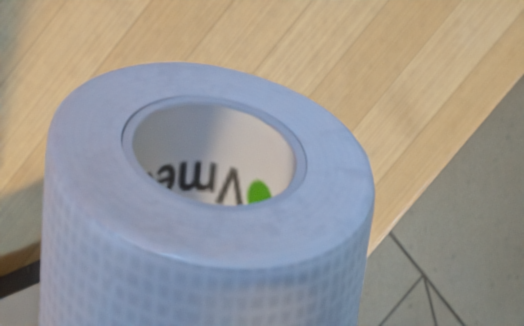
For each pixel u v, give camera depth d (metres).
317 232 0.148
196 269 0.141
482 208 1.443
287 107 0.171
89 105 0.163
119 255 0.143
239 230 0.146
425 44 0.395
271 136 0.168
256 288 0.142
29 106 0.366
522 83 1.392
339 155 0.163
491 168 1.425
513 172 1.436
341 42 0.386
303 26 0.380
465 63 0.401
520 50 0.405
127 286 0.144
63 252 0.150
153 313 0.144
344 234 0.149
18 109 0.365
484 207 1.443
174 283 0.142
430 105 0.404
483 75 0.405
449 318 1.492
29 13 0.355
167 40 0.370
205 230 0.145
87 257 0.146
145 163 0.167
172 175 0.172
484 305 1.499
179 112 0.168
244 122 0.170
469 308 1.494
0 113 0.364
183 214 0.147
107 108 0.163
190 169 0.173
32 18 0.356
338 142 0.166
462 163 1.411
